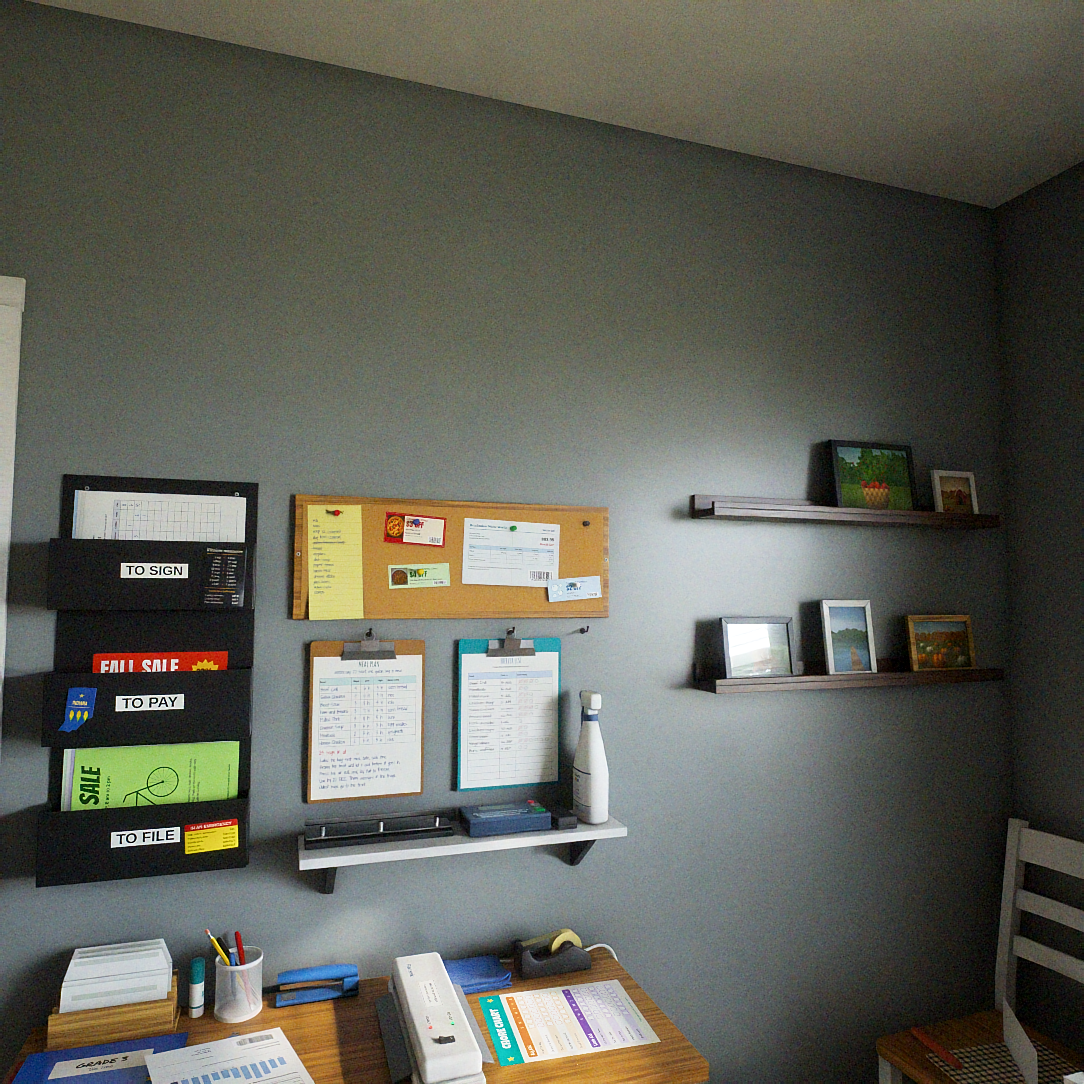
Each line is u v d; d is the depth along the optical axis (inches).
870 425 78.40
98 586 52.56
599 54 61.58
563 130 69.22
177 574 54.18
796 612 74.17
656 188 71.97
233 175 59.82
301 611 59.05
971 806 79.75
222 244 59.26
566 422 67.62
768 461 74.16
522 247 67.26
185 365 57.90
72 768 53.64
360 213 62.85
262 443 59.36
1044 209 79.94
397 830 57.30
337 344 61.64
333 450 61.05
